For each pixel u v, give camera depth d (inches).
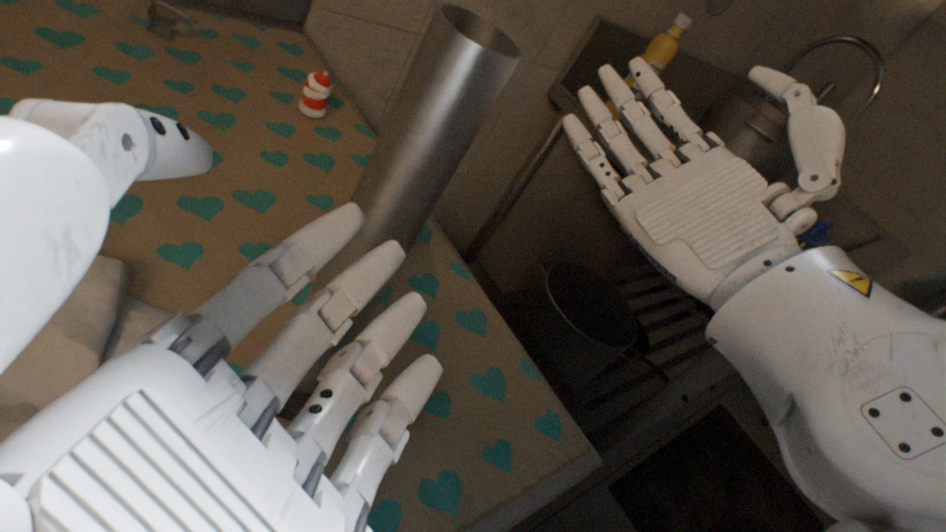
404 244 10.18
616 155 13.87
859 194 95.78
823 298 8.95
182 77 20.68
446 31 7.63
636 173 13.33
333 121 23.77
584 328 66.48
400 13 32.73
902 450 7.45
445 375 16.67
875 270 53.87
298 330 5.99
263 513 3.89
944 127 86.77
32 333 2.57
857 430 7.75
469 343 18.18
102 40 19.89
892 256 62.78
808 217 10.94
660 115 13.93
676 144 50.26
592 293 64.54
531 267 76.02
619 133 14.07
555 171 58.45
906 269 92.04
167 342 4.38
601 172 13.63
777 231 10.92
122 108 3.28
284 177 19.50
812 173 10.96
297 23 28.95
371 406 6.86
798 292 9.20
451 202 51.90
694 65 55.82
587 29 43.23
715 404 87.70
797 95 11.51
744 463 80.03
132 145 3.40
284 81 24.11
